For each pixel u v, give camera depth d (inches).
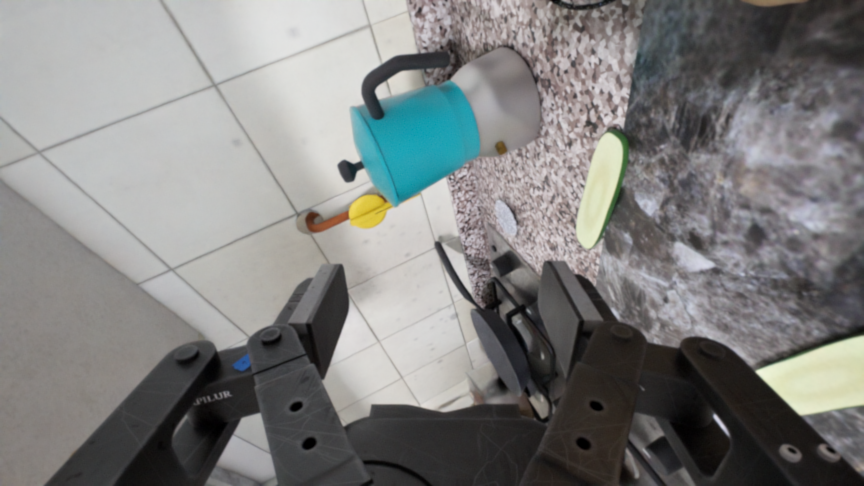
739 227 9.29
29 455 11.90
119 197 17.95
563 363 4.37
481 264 31.64
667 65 9.11
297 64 17.52
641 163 11.27
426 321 34.78
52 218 17.33
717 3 7.54
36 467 11.93
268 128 18.74
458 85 14.56
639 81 10.04
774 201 8.25
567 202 16.17
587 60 11.47
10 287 13.89
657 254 12.41
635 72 10.03
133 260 20.08
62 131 15.54
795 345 9.34
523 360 26.86
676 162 10.12
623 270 14.56
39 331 14.16
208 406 3.54
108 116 15.85
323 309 4.37
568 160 14.72
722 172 9.05
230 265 22.69
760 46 7.20
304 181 21.27
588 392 2.73
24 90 14.33
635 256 13.51
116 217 18.45
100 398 15.32
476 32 16.75
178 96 16.42
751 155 8.26
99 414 14.94
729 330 11.06
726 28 7.59
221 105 17.30
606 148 12.03
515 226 21.83
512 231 22.19
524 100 14.27
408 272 29.59
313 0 16.25
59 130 15.49
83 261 17.94
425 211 26.37
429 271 30.55
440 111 13.85
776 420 2.71
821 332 8.60
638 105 10.42
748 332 10.47
